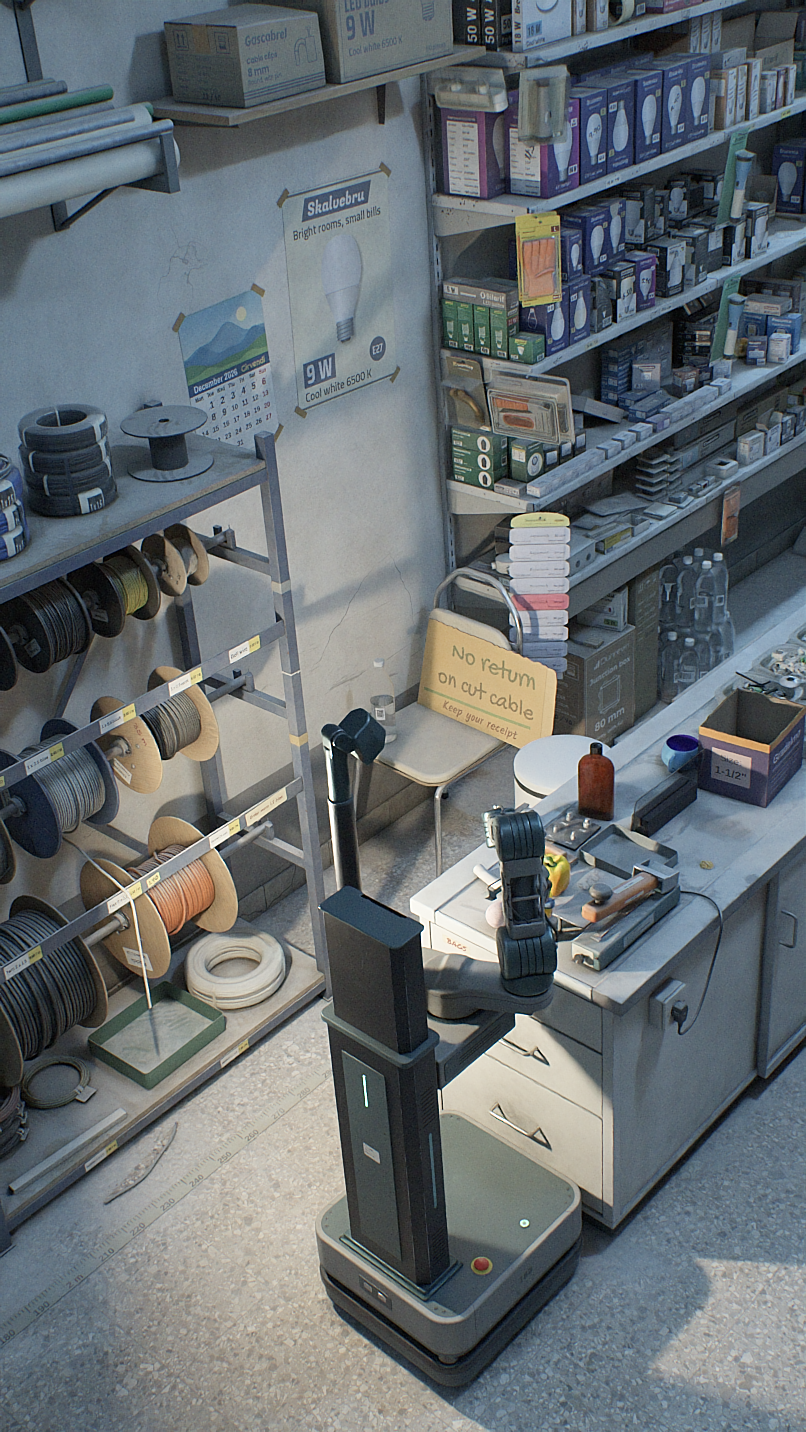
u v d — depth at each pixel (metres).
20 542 3.445
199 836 4.288
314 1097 4.377
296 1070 4.472
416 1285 3.490
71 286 3.823
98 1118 4.232
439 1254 3.475
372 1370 3.633
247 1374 3.649
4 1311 3.851
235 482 3.774
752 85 5.089
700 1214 3.943
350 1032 3.226
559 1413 3.510
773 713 4.144
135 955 4.304
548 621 4.999
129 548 3.844
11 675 3.617
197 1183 4.141
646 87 4.671
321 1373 3.636
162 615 4.374
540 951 3.238
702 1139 4.150
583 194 4.583
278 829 5.040
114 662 4.295
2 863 3.718
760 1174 4.039
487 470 4.971
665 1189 4.017
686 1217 3.938
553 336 4.716
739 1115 4.213
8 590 3.373
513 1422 3.499
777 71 5.184
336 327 4.536
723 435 5.974
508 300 4.641
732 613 6.619
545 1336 3.676
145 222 3.929
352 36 3.809
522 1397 3.549
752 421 6.105
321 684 4.977
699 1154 4.107
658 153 4.818
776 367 5.748
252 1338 3.729
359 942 3.087
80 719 4.267
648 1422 3.478
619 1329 3.679
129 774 4.113
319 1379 3.623
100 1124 4.188
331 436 4.661
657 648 5.907
